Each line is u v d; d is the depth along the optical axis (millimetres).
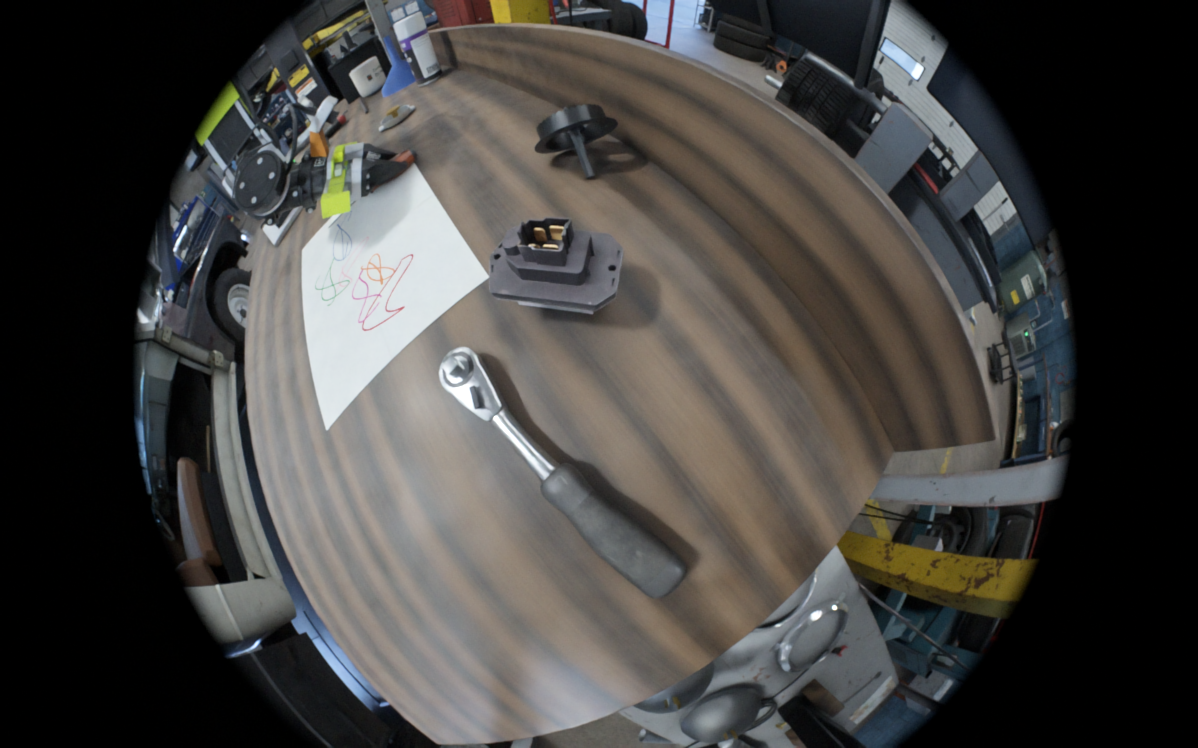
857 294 151
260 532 437
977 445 932
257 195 88
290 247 244
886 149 256
